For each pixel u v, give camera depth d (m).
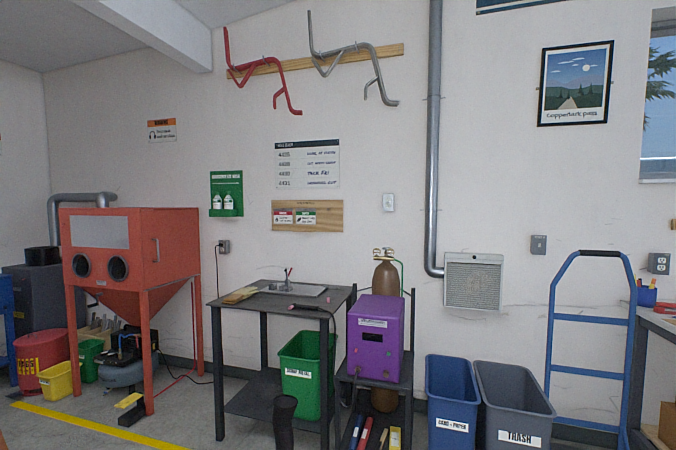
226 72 2.245
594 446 1.763
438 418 1.364
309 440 1.807
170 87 2.420
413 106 1.908
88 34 2.250
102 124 2.655
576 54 1.641
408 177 1.950
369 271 2.072
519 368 1.603
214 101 2.315
